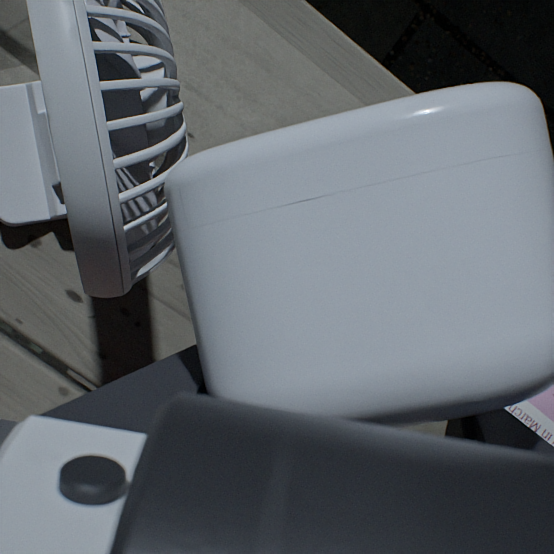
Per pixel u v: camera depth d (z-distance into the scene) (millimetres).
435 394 121
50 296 440
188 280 134
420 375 120
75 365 445
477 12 1382
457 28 1378
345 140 120
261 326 125
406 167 118
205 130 447
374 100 461
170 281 450
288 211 122
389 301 120
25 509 82
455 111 118
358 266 120
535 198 123
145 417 131
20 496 83
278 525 56
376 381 121
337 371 122
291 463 61
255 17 447
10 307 437
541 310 121
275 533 56
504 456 67
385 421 125
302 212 122
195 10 442
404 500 59
